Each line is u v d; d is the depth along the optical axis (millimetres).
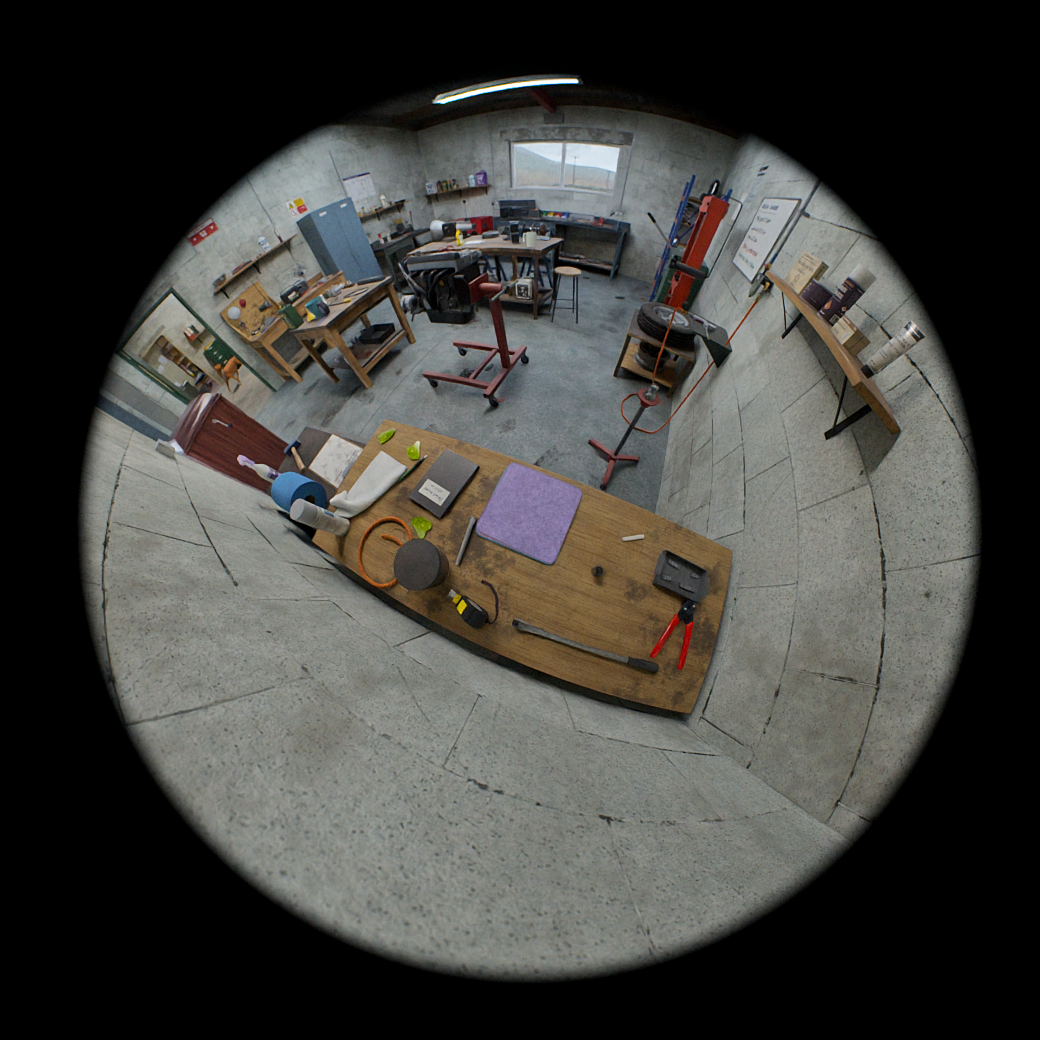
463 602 549
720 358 1015
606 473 1591
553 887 72
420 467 715
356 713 202
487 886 66
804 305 255
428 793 145
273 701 136
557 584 612
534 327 2227
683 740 408
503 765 228
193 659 89
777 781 186
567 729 376
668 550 610
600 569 607
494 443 1736
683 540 643
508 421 1797
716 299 1175
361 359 1855
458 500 680
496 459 718
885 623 140
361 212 1438
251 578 291
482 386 1724
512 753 259
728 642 544
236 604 208
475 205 2227
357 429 1826
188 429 584
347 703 208
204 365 1970
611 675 542
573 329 2221
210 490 442
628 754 323
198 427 646
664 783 239
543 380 1939
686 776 259
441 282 1073
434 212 2370
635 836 134
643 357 1797
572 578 617
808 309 246
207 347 1763
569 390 1902
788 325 467
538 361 2025
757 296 648
